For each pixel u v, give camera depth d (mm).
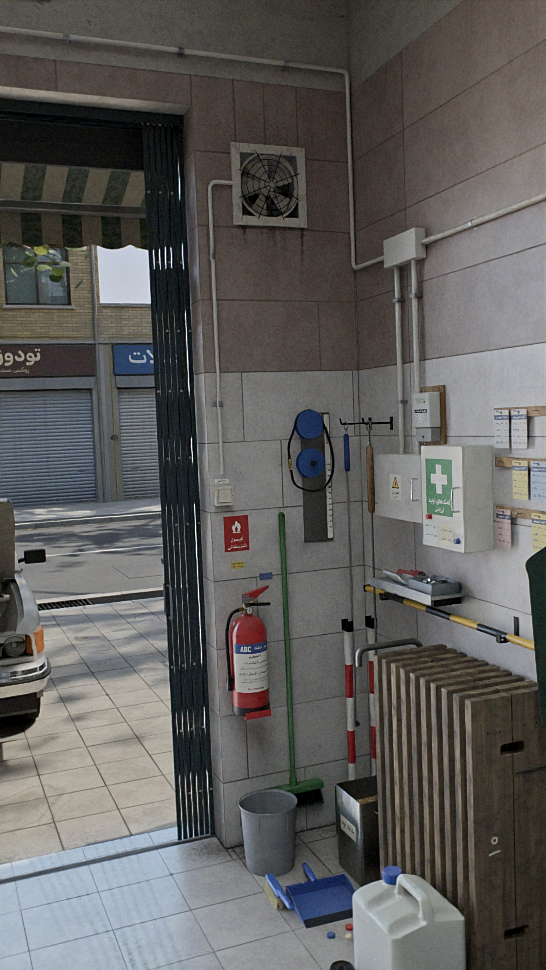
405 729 2982
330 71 3694
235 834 3737
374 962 2670
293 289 3699
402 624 3613
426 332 3298
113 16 3361
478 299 2980
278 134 3636
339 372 3800
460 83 2996
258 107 3597
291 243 3685
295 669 3800
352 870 3439
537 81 2632
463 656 3124
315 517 3784
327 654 3854
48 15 3273
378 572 3779
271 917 3201
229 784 3714
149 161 3597
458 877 2729
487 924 2669
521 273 2760
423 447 3140
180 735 3767
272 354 3680
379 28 3474
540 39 2608
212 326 3576
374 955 2667
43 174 4939
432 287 3240
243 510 3672
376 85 3525
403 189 3385
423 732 2871
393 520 3626
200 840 3813
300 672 3810
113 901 3351
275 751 3787
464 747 2680
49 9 3273
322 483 3788
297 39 3644
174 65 3459
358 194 3726
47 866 3639
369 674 3748
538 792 2714
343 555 3856
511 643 2933
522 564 2851
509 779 2670
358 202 3730
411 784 2996
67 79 3311
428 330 3285
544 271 2659
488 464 2960
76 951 3041
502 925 2691
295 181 3683
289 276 3689
